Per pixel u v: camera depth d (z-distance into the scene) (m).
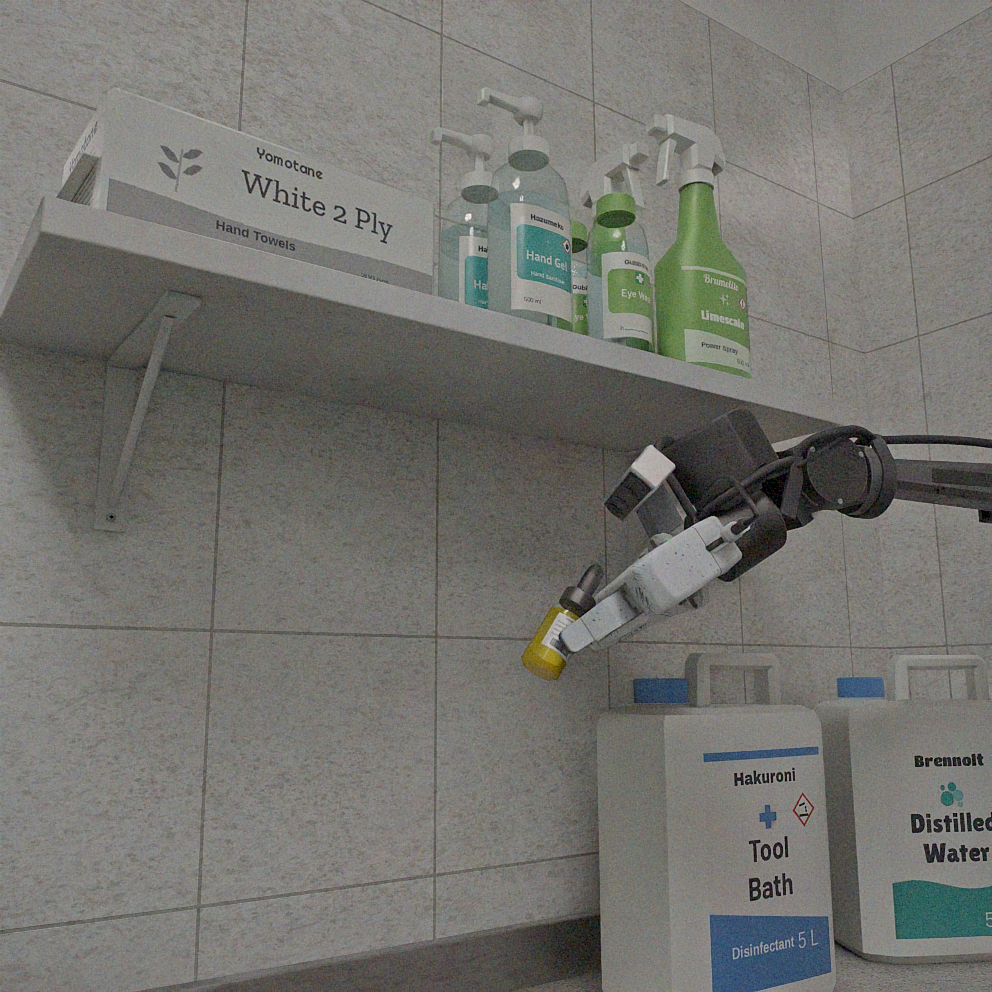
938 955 0.863
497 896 0.827
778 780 0.771
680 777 0.734
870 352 1.283
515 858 0.844
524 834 0.853
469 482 0.879
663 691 0.780
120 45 0.751
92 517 0.684
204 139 0.582
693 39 1.183
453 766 0.822
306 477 0.786
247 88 0.811
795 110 1.288
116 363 0.699
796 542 1.141
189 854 0.685
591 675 0.926
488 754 0.845
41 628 0.653
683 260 0.849
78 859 0.643
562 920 0.844
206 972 0.679
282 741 0.738
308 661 0.761
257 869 0.711
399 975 0.746
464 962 0.781
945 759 0.897
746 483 0.681
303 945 0.722
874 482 0.729
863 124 1.330
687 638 1.010
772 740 0.775
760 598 1.087
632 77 1.103
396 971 0.745
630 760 0.770
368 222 0.649
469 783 0.829
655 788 0.742
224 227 0.582
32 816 0.631
